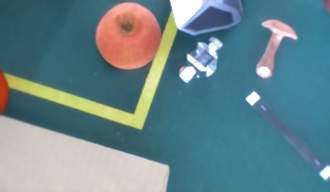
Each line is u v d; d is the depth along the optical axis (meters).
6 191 0.729
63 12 0.929
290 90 0.904
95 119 0.894
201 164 0.880
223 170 0.878
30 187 0.730
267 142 0.887
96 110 0.896
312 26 0.925
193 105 0.899
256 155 0.883
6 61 0.912
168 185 0.874
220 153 0.884
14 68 0.910
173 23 0.925
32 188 0.730
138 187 0.731
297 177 0.876
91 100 0.900
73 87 0.904
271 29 0.900
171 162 0.881
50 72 0.909
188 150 0.884
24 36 0.921
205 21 0.887
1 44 0.918
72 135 0.889
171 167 0.879
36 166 0.736
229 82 0.906
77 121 0.893
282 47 0.918
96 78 0.907
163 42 0.919
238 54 0.915
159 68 0.910
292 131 0.885
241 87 0.905
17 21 0.926
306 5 0.932
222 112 0.896
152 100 0.900
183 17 0.870
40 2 0.932
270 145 0.886
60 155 0.739
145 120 0.894
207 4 0.846
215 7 0.860
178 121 0.893
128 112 0.896
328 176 0.873
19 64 0.911
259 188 0.873
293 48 0.918
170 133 0.890
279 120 0.887
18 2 0.932
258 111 0.893
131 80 0.906
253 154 0.883
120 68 0.910
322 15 0.929
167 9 0.930
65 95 0.901
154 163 0.737
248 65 0.912
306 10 0.931
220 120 0.894
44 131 0.745
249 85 0.905
